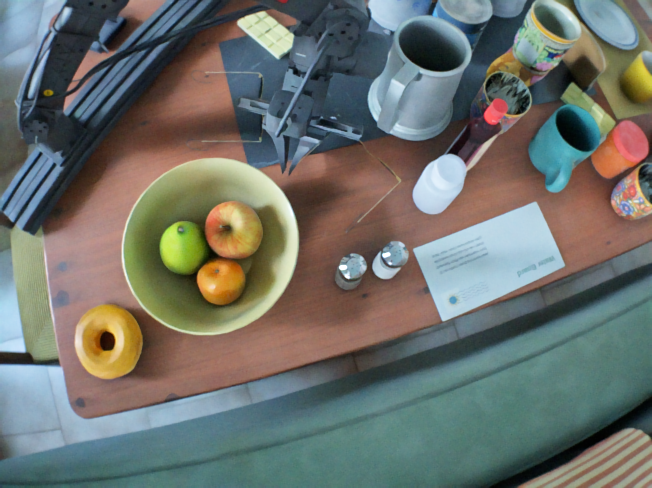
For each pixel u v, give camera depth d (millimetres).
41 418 1206
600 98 725
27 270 889
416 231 639
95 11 344
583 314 649
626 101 726
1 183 1418
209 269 561
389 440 519
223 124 674
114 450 677
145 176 647
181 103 682
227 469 506
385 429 526
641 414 607
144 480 497
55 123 522
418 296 614
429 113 623
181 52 710
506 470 517
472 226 645
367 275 619
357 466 508
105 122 639
